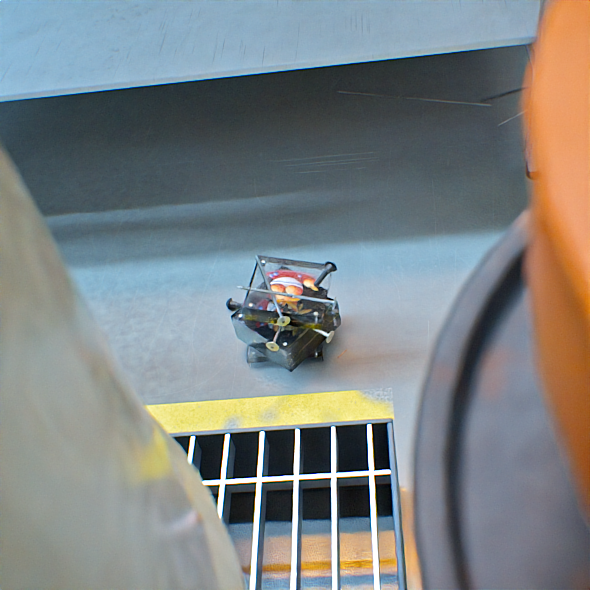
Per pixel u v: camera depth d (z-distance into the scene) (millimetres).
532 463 248
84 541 181
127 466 232
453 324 270
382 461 825
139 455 254
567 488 241
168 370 1047
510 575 225
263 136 1396
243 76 1551
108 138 1464
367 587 796
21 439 156
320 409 966
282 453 813
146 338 1093
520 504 239
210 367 1040
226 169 1343
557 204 123
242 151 1373
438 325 1034
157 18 1262
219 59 1140
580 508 236
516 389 269
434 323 1037
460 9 1140
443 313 1047
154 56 1175
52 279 213
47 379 179
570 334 134
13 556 147
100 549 191
